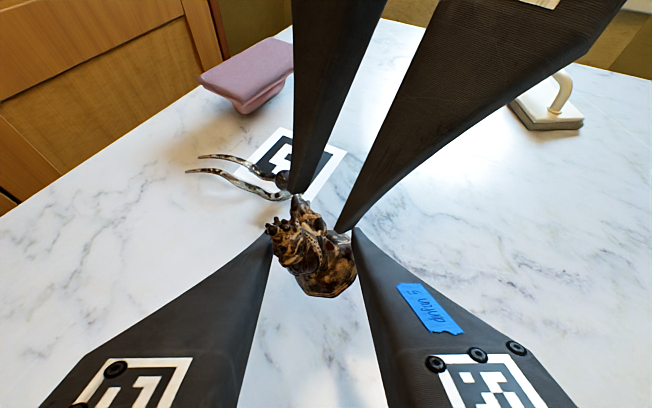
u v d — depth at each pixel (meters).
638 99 0.387
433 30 0.073
